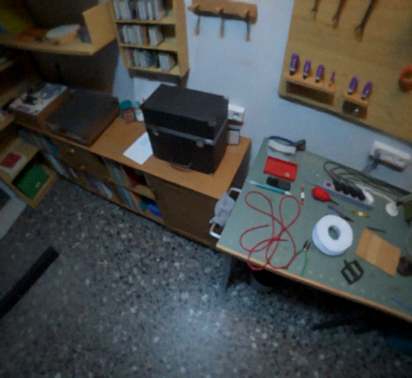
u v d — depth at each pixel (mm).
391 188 1129
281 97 1114
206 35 1009
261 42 934
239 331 1578
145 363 1456
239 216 1070
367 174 1182
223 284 1653
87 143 1350
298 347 1488
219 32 973
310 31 781
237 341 1540
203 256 1896
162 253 1914
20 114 1487
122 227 2042
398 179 1121
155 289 1756
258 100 1188
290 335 1540
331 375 1366
